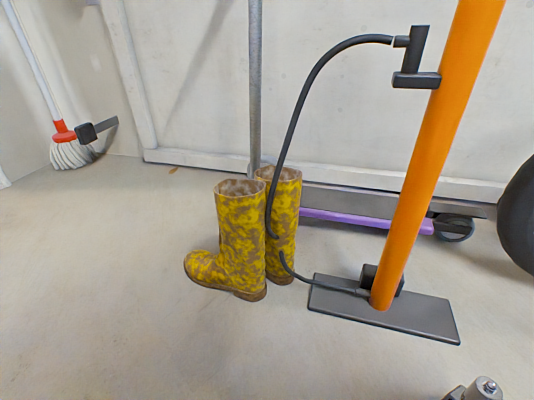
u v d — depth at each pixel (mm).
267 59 763
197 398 415
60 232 744
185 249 676
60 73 1007
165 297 564
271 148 908
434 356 453
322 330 496
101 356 471
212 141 958
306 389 420
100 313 539
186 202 843
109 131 1090
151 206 831
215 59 804
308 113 811
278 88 797
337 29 680
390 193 848
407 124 750
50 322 526
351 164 858
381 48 675
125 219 782
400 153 797
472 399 311
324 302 529
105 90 992
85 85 1005
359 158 840
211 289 577
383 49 675
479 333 482
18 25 836
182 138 988
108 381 438
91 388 431
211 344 482
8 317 538
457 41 276
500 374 429
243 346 477
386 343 473
